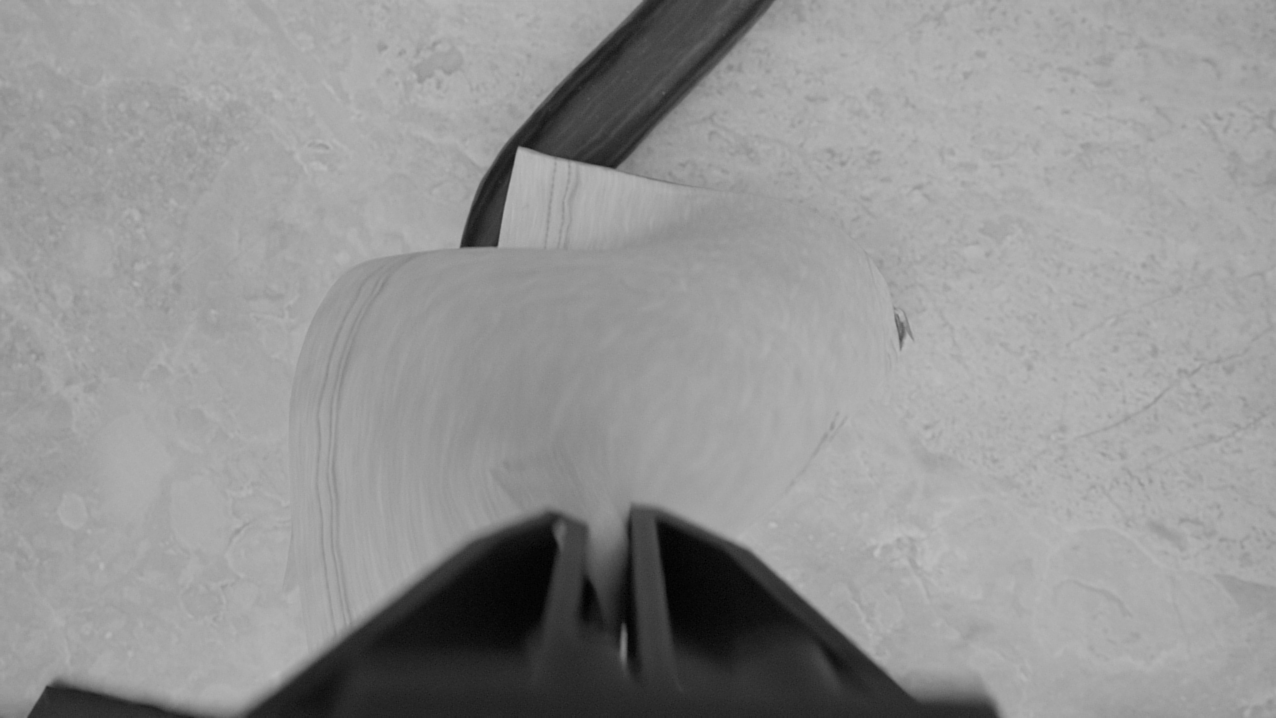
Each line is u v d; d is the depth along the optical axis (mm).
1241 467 375
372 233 367
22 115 361
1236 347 364
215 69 355
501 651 86
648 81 314
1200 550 383
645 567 72
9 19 353
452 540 114
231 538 398
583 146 319
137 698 418
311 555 163
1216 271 358
